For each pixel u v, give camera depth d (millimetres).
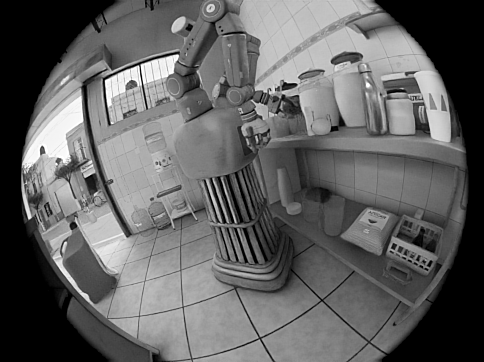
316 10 506
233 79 395
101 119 1461
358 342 279
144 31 1274
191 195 2242
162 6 1150
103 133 1528
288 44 945
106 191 1669
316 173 1374
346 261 566
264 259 776
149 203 2015
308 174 1493
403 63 294
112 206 1727
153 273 1100
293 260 971
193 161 630
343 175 1070
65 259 534
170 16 1329
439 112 104
